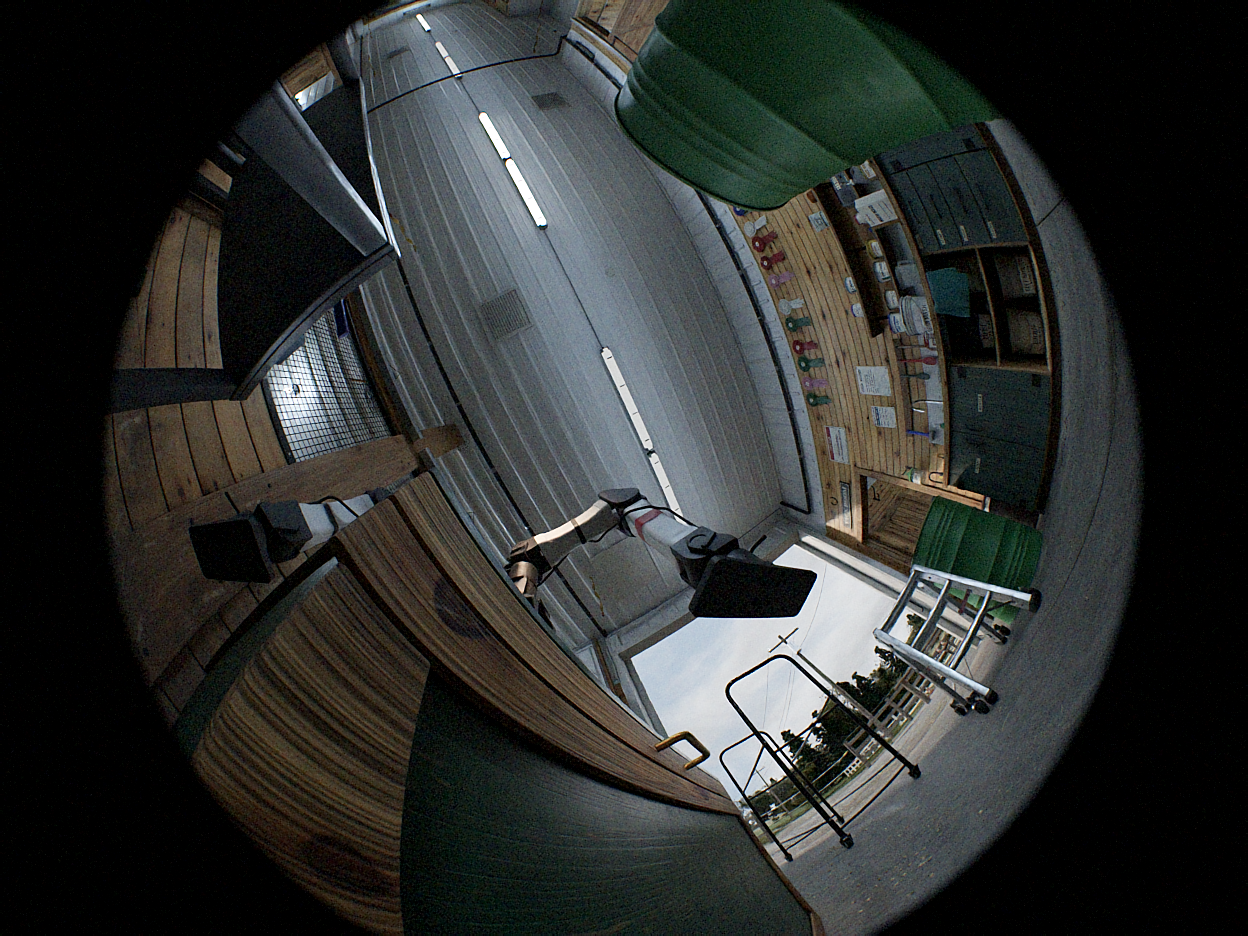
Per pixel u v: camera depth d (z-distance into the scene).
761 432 4.039
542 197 2.530
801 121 0.203
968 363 0.872
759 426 4.008
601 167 2.587
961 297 0.679
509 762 0.084
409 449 1.582
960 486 1.176
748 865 0.142
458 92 1.465
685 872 0.081
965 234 0.451
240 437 0.366
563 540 0.630
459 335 2.693
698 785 0.289
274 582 0.377
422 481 0.154
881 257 1.341
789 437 3.657
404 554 0.104
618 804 0.120
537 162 2.352
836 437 2.863
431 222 2.218
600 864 0.058
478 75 1.384
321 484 0.710
